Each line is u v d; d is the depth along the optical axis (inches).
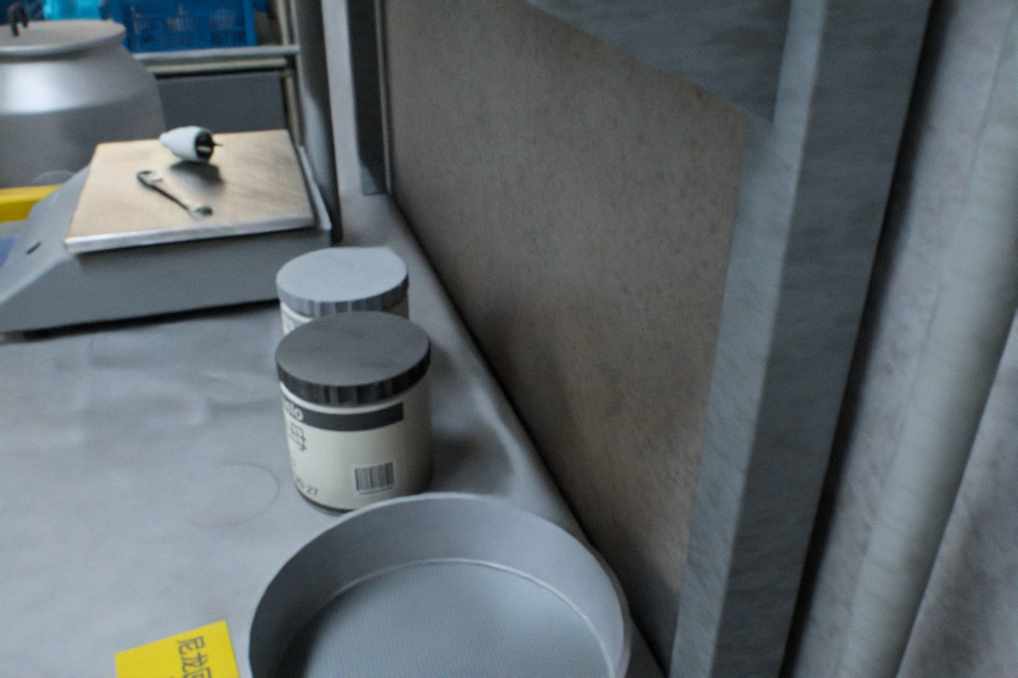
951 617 10.82
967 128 9.52
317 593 21.05
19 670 19.59
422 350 23.53
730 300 11.49
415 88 38.25
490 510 21.62
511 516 21.48
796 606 14.27
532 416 27.76
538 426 27.26
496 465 26.34
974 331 8.04
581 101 20.11
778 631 13.69
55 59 50.19
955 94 9.61
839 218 10.18
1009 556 9.79
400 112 42.58
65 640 20.36
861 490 12.21
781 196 10.05
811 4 9.04
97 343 32.90
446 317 34.81
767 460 11.77
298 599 20.44
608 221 19.59
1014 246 7.61
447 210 35.49
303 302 26.51
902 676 11.90
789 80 9.59
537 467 26.25
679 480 17.92
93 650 20.11
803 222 10.06
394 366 22.78
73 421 28.33
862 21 9.05
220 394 29.78
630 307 19.09
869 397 11.77
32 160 50.69
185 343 32.91
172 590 21.79
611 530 22.24
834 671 10.92
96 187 36.04
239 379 30.64
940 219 10.09
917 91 10.14
